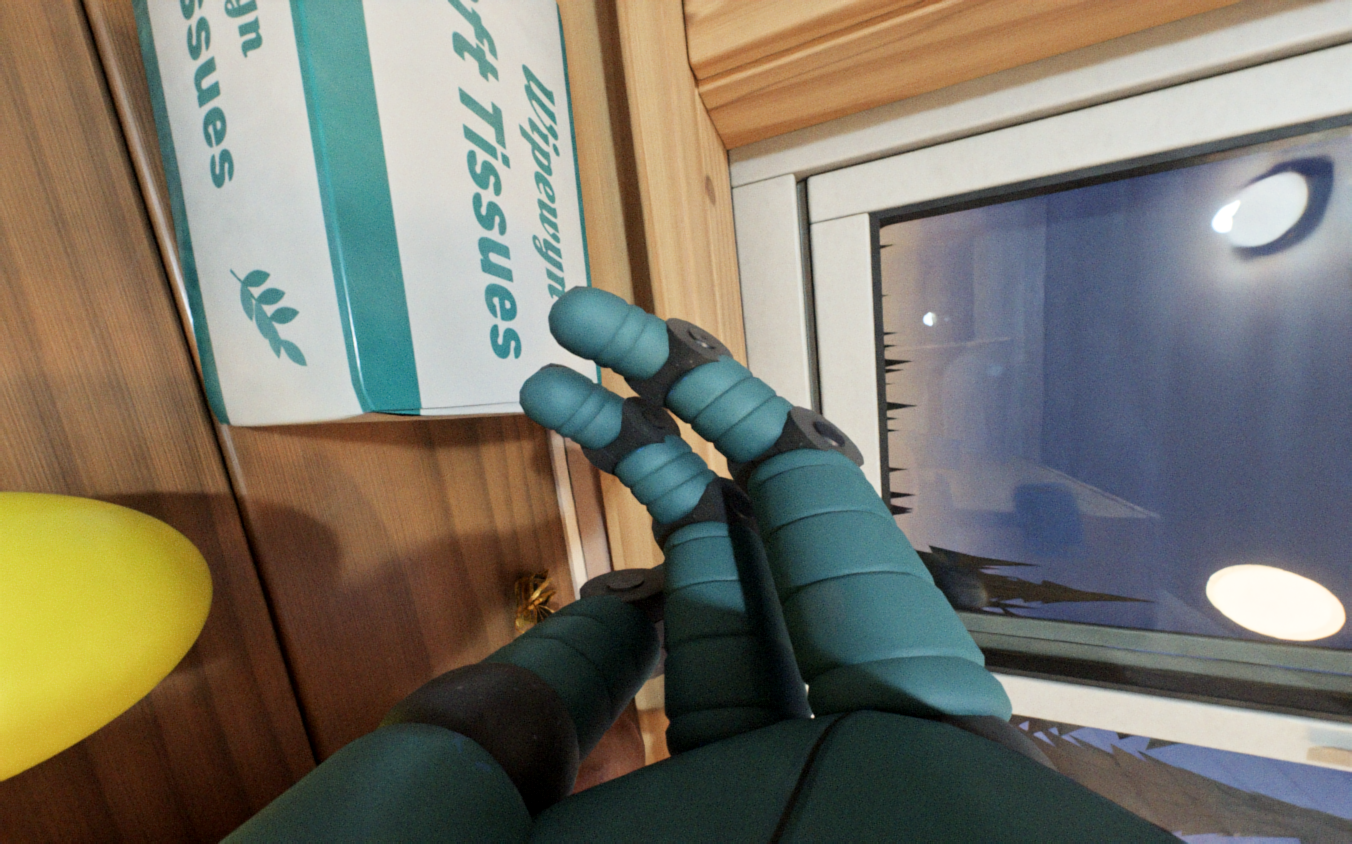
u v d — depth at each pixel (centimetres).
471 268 13.6
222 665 12.9
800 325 29.1
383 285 10.9
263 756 13.7
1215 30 20.0
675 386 7.0
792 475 5.9
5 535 6.8
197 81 11.1
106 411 11.2
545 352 16.9
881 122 25.2
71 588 6.9
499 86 15.3
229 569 13.2
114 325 11.4
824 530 5.0
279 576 14.4
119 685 7.4
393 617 17.9
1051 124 23.2
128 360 11.6
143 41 11.9
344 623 16.1
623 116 22.9
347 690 16.1
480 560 22.3
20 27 10.3
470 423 22.2
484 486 22.8
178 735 12.0
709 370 6.9
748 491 6.7
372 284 10.6
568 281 18.6
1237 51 19.9
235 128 10.7
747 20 19.8
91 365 11.0
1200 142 21.5
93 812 10.6
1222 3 19.5
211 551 12.9
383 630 17.5
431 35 12.7
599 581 7.9
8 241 10.0
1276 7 19.2
